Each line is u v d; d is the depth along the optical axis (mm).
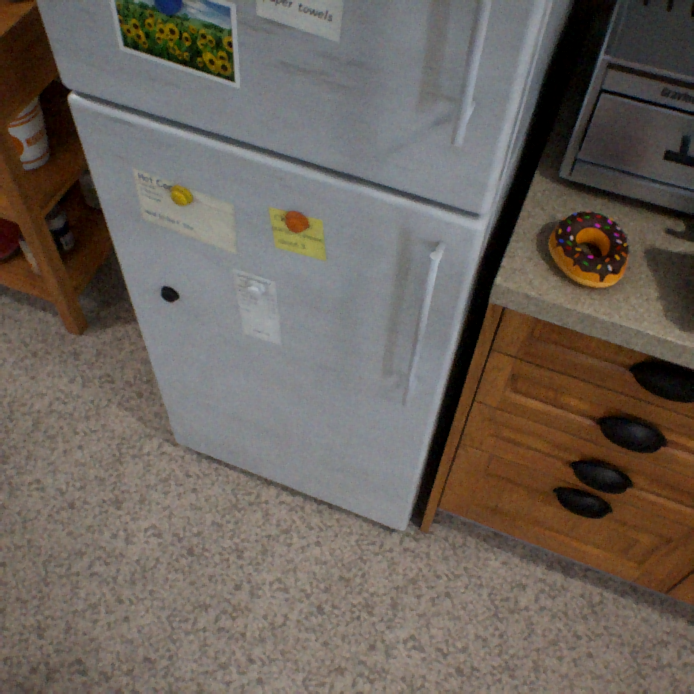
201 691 1523
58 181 1715
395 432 1338
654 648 1596
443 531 1722
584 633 1609
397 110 803
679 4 933
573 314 932
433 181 860
